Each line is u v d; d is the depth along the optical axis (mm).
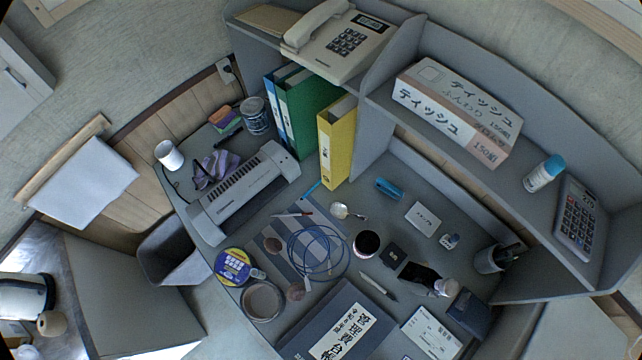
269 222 690
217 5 620
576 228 273
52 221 552
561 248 276
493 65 354
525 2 250
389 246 633
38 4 244
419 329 526
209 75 780
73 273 534
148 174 835
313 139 753
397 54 413
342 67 435
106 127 573
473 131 334
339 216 691
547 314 374
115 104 572
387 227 676
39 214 495
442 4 364
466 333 514
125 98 589
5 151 339
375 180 751
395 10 429
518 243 469
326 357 491
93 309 520
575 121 282
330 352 497
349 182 749
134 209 868
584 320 347
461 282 585
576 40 222
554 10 222
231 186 663
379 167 774
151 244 995
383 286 595
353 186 742
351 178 721
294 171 720
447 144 376
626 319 332
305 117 642
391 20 455
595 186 299
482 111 349
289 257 631
